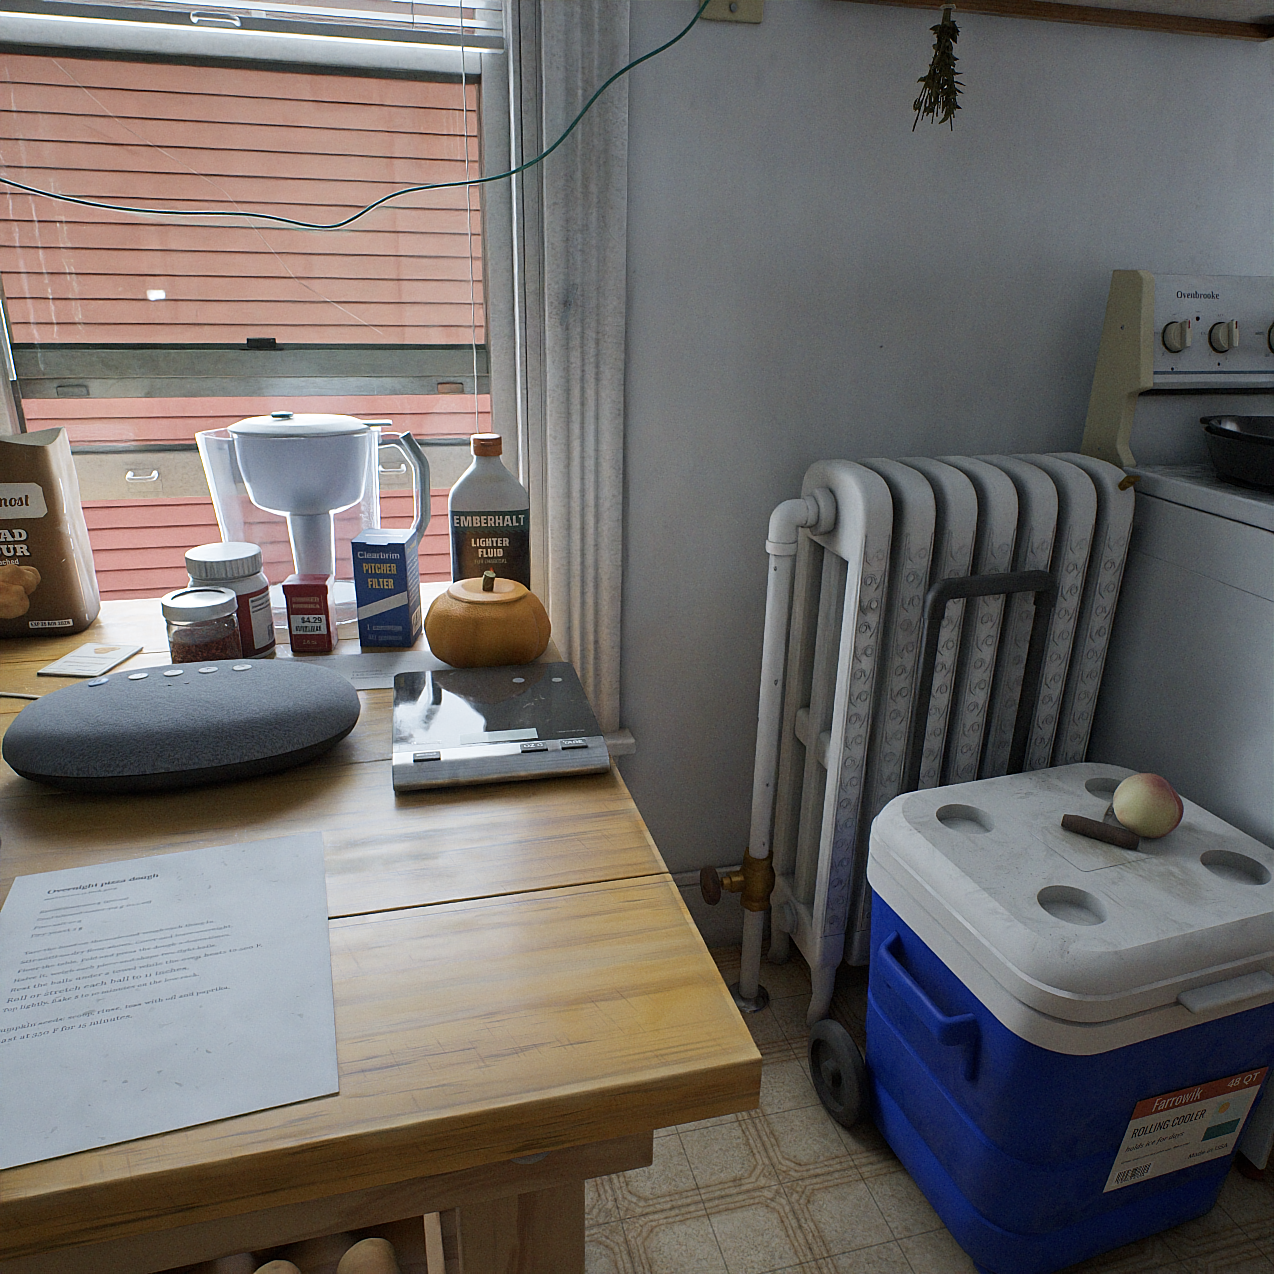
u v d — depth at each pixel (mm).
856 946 1608
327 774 872
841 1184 1378
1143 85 1494
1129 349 1474
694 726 1691
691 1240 1293
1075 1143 1115
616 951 654
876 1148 1436
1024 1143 1122
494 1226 680
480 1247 683
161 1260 569
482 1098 536
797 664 1596
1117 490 1431
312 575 1145
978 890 1134
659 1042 577
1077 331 1612
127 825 787
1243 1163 1412
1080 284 1584
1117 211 1555
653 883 727
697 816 1759
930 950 1213
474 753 859
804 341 1498
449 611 1061
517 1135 539
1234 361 1500
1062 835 1244
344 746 923
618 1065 560
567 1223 697
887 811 1307
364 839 775
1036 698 1524
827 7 1340
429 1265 916
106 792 818
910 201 1464
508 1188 619
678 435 1499
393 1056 563
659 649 1621
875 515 1333
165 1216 498
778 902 1742
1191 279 1474
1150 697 1483
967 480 1382
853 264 1476
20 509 1113
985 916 1106
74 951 641
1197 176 1570
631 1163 639
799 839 1641
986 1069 1136
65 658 1101
